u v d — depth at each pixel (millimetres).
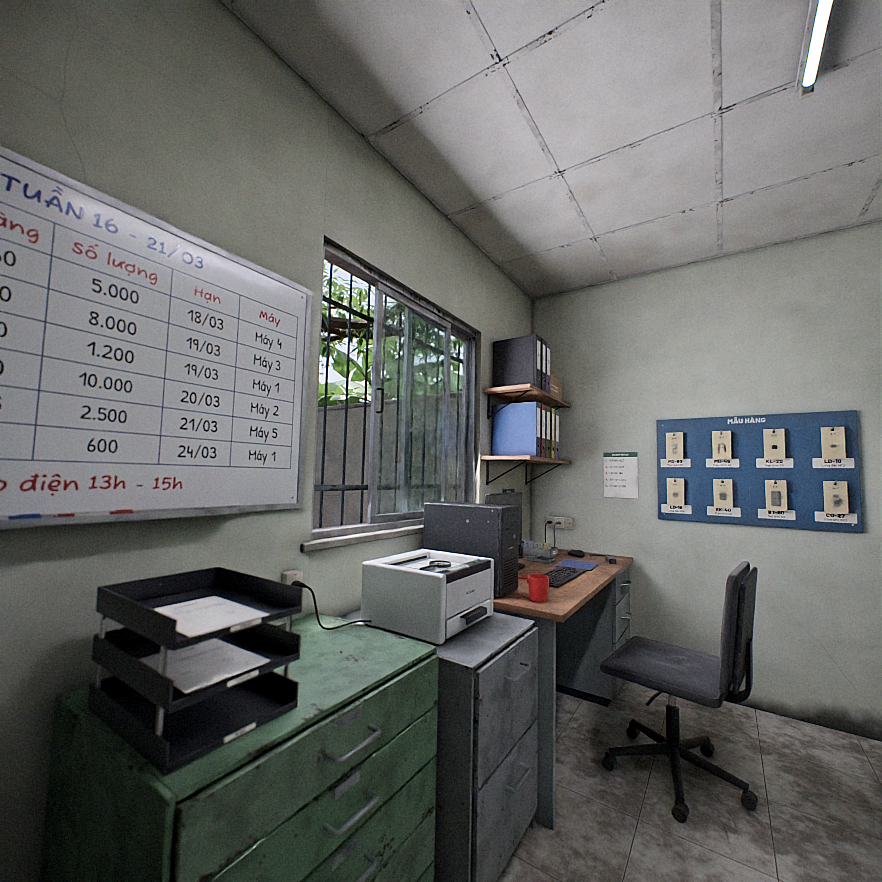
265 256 1334
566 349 3050
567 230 2332
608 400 2862
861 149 1726
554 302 3126
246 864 699
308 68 1433
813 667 2196
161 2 1099
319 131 1528
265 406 1301
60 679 902
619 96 1512
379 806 964
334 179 1582
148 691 714
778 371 2366
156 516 991
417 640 1341
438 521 1868
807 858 1395
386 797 984
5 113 852
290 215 1415
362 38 1330
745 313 2471
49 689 887
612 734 2053
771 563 2321
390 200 1851
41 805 873
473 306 2453
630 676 1707
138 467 1015
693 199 2054
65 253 911
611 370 2866
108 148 995
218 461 1176
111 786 720
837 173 1861
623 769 1806
